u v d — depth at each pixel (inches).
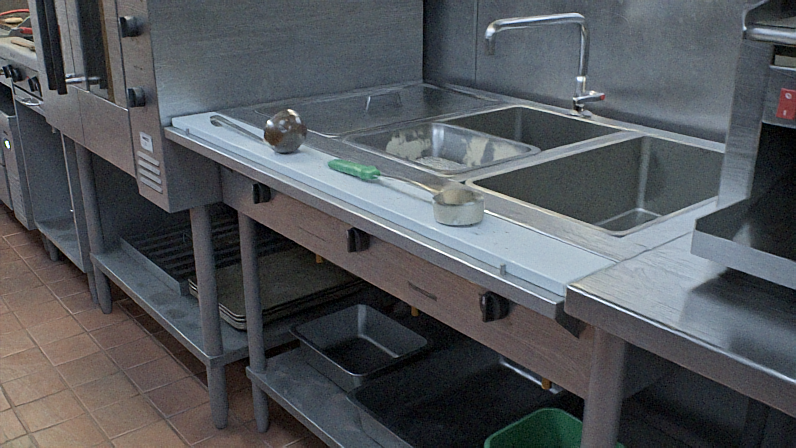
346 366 74.63
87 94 83.77
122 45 72.54
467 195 46.38
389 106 74.13
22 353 99.88
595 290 35.74
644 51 67.13
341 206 49.96
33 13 93.12
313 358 80.33
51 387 92.46
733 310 33.83
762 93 37.83
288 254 101.70
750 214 39.39
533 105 74.16
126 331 105.44
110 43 74.89
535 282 38.95
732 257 35.50
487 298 46.99
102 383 93.12
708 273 37.45
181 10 68.04
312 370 81.39
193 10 68.74
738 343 31.14
